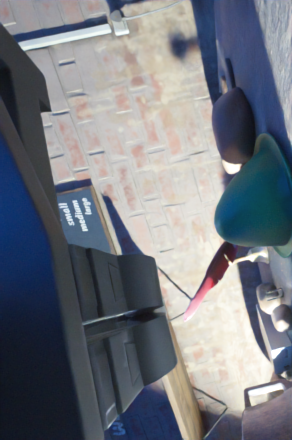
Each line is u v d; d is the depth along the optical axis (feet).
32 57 2.433
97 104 2.558
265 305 1.856
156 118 2.628
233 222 1.008
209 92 2.635
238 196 0.985
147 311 0.247
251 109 1.216
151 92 2.585
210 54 2.568
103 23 2.437
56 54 2.449
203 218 2.837
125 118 2.598
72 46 2.458
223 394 3.205
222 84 1.740
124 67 2.522
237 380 3.183
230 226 1.023
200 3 2.495
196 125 2.665
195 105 2.643
